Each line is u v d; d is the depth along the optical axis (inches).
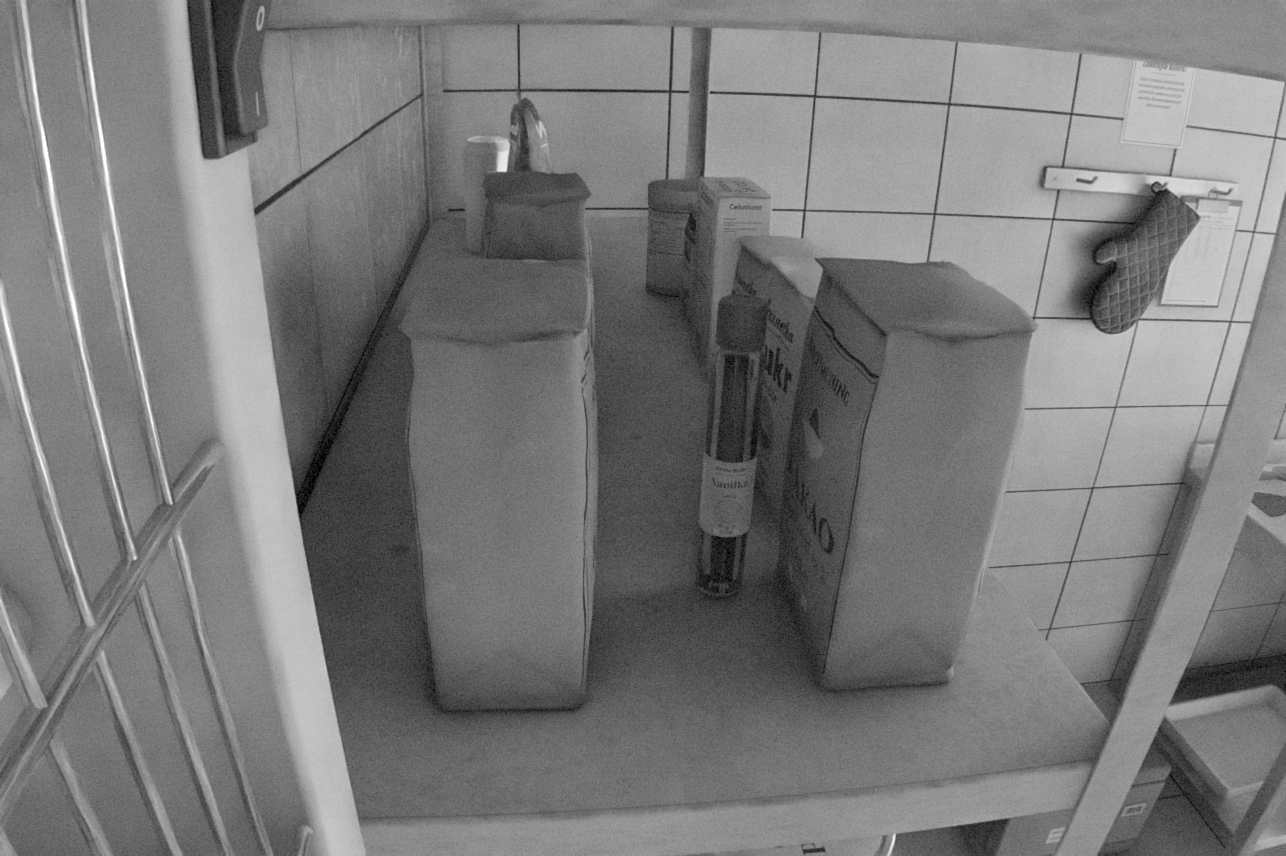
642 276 43.72
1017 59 56.50
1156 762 69.13
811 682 17.19
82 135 4.55
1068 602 78.58
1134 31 9.35
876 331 14.38
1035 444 70.41
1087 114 58.58
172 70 4.48
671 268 39.57
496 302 13.78
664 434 27.39
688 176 56.03
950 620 16.10
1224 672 86.03
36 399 5.21
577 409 13.52
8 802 2.83
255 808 5.77
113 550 5.74
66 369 5.14
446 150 56.26
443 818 14.03
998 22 9.22
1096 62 56.90
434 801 14.31
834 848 21.02
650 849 14.69
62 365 5.13
